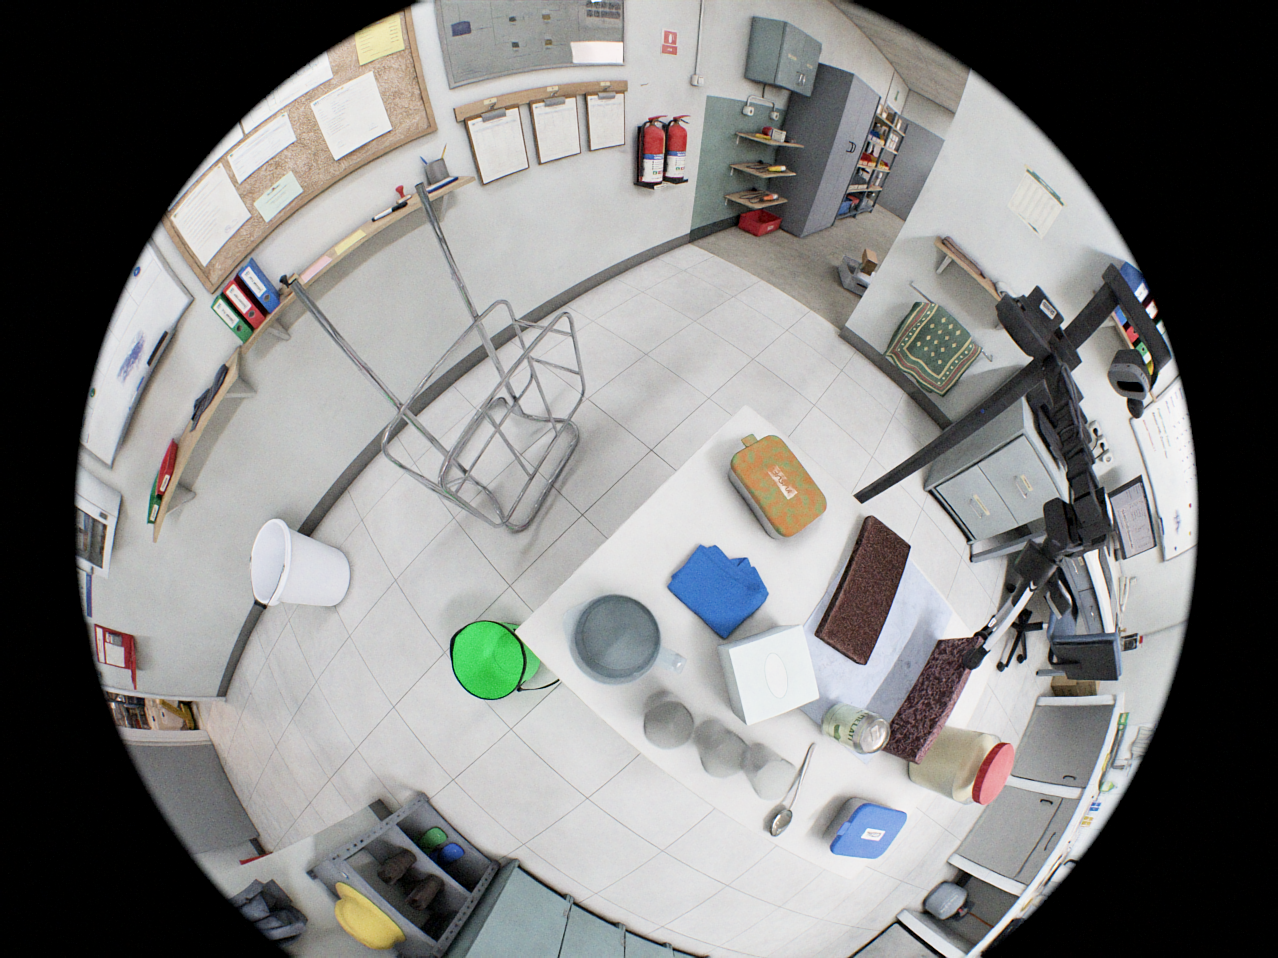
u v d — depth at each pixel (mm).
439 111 385
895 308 1236
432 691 1074
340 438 1136
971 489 1071
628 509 1311
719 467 577
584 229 1325
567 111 648
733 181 1600
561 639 488
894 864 730
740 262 1879
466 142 574
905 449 1431
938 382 1258
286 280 434
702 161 1300
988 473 942
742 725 447
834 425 1454
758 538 539
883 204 2967
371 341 974
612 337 1595
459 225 879
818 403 1492
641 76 587
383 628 1140
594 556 528
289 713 946
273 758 818
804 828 376
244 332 405
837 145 1144
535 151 780
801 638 416
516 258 1213
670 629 494
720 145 1225
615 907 770
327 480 1194
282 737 886
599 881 827
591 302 1691
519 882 707
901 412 1508
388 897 418
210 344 349
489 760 1000
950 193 503
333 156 272
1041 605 1128
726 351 1577
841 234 2256
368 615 1152
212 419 496
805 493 505
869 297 1312
